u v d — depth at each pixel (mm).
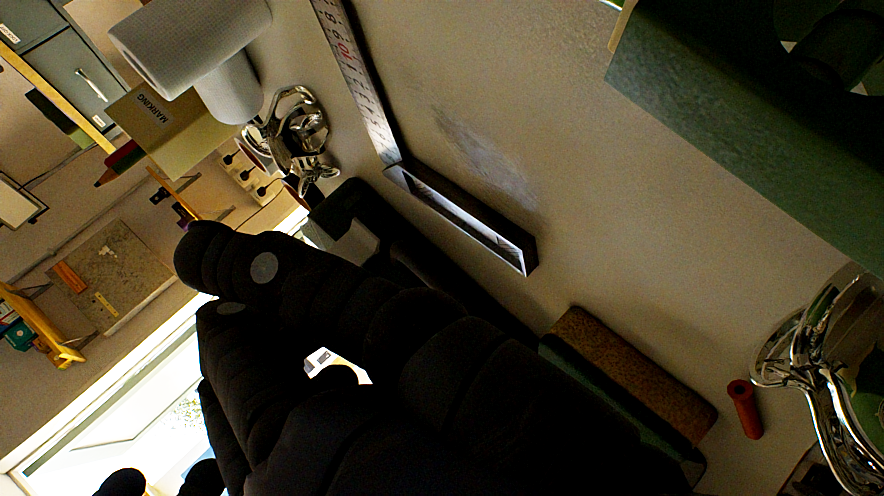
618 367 313
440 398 98
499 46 210
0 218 2650
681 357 286
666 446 297
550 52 193
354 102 358
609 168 215
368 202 463
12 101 2623
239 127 703
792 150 96
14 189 2673
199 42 328
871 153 89
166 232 2896
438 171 340
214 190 2973
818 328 154
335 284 118
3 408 2623
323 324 117
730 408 288
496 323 393
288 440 102
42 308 2761
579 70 189
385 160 374
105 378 2701
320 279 120
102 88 2043
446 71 250
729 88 96
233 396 118
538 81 208
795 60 102
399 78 288
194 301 2824
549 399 95
